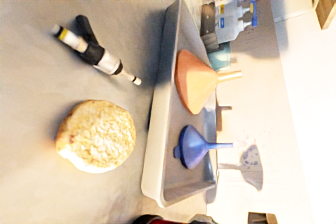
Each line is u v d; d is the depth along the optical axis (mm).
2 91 91
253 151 441
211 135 435
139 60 203
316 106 426
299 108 439
